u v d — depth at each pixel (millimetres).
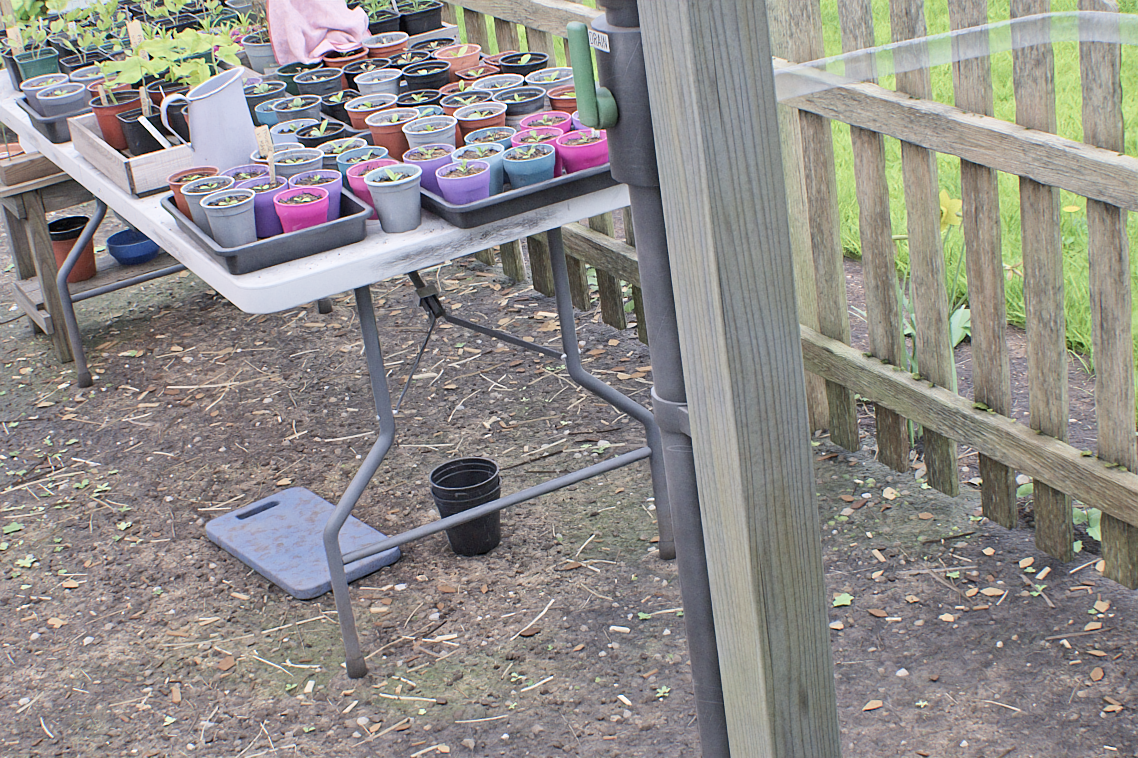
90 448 4577
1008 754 3088
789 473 1784
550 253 3475
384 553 3884
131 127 3768
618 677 3436
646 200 1774
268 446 4459
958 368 4355
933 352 3686
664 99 1676
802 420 1774
